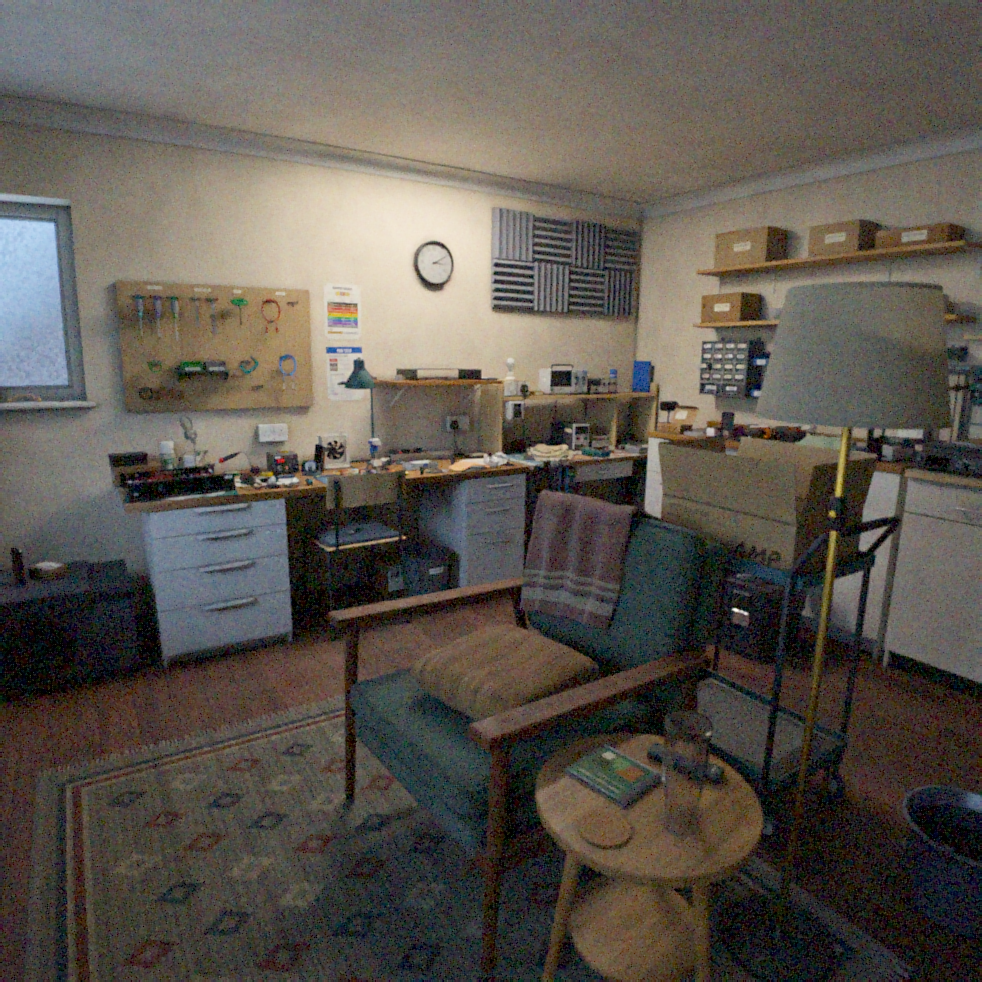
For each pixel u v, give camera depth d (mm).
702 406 4286
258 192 3206
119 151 2857
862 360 1064
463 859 1723
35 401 2985
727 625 3003
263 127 2998
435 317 3848
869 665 2862
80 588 2583
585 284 4373
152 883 1607
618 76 2418
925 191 3013
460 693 1576
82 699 2495
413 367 3828
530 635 1777
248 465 3416
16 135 2642
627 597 1817
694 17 1966
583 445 4243
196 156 3029
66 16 1940
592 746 1365
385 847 1762
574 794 1211
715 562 1745
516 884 1639
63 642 2558
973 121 2696
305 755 2174
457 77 2452
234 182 3139
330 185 3389
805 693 2621
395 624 3287
